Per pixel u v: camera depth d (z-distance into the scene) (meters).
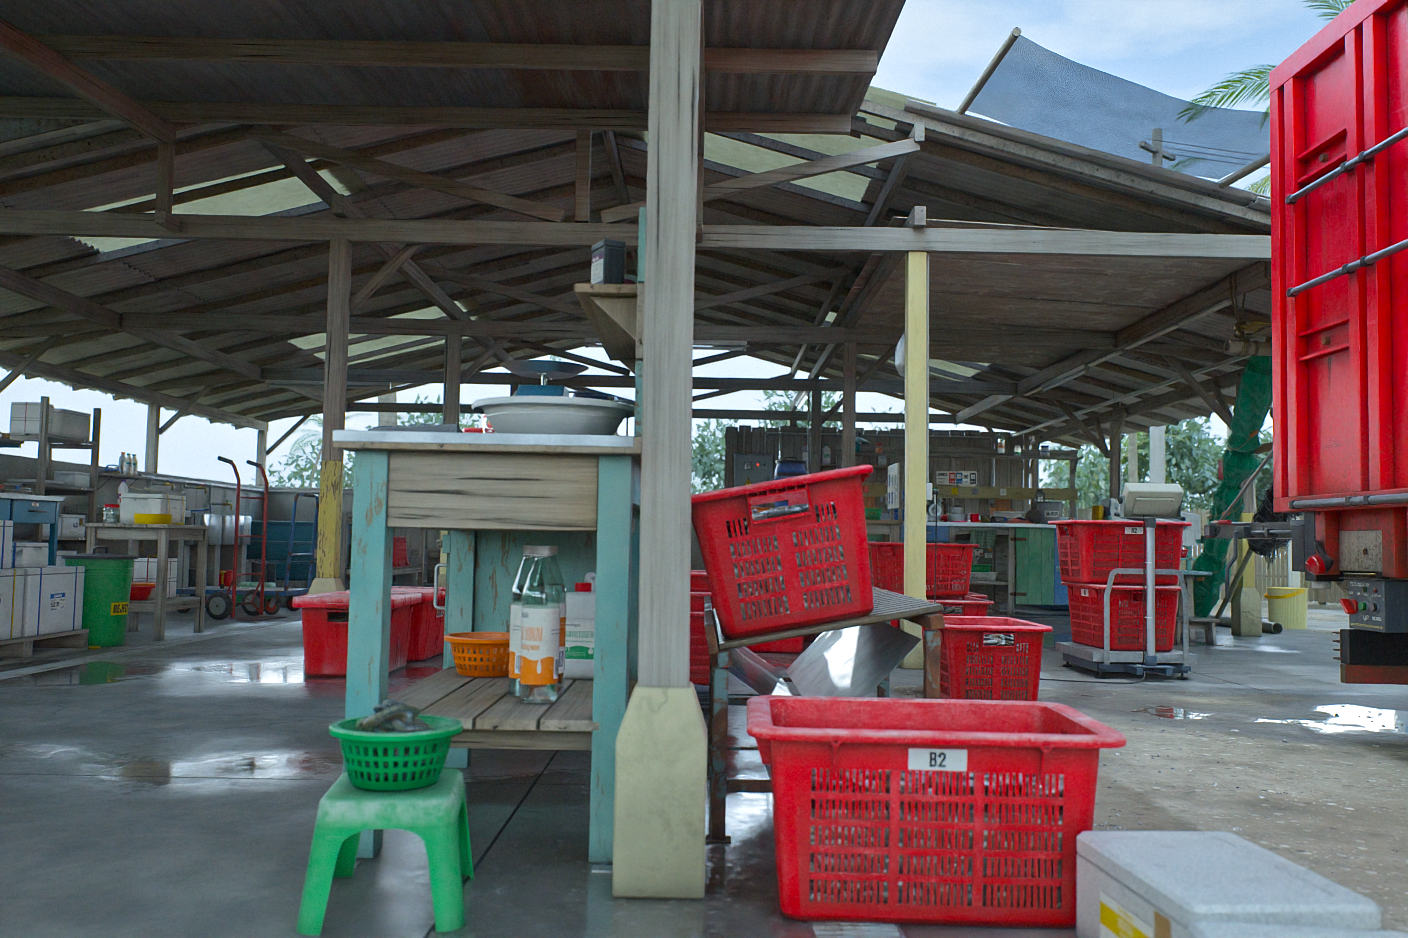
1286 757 3.524
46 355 9.746
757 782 2.409
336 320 5.959
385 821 1.837
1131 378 10.473
